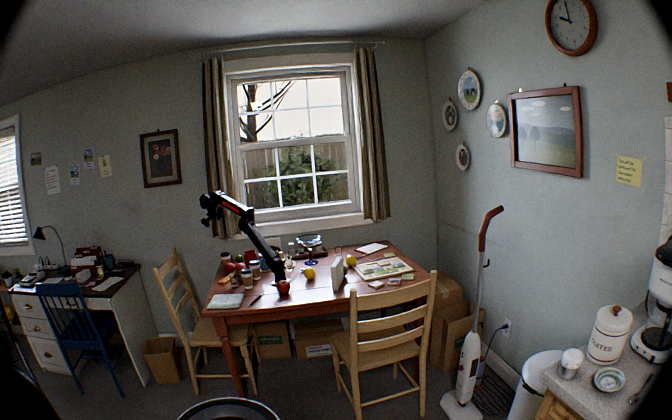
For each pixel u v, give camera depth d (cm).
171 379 183.5
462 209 218.5
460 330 185.7
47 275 180.2
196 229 224.9
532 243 148.6
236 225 224.0
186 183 219.2
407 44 235.0
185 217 222.2
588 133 104.8
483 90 176.1
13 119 174.0
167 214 219.2
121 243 214.1
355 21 194.2
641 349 50.8
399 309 263.9
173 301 228.1
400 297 132.0
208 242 227.8
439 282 224.3
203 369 204.8
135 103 202.9
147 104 205.1
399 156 246.0
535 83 132.0
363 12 178.2
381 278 177.3
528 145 144.6
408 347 157.0
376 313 260.3
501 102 161.6
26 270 194.5
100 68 188.2
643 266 78.5
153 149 210.2
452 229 234.9
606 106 92.2
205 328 185.2
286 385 191.1
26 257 193.6
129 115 203.2
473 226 206.1
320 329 231.9
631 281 84.1
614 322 55.1
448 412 148.4
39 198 192.3
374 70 227.5
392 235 253.7
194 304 202.3
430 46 228.9
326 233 243.5
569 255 121.7
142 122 206.2
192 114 213.3
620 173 89.9
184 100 210.6
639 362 49.0
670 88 58.2
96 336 152.9
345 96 242.8
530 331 147.9
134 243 216.4
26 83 150.7
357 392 141.1
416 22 197.5
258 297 161.5
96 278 183.4
